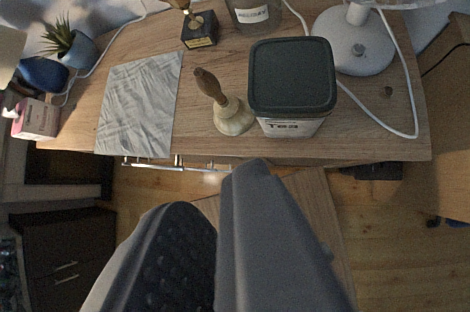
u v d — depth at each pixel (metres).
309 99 0.181
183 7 0.297
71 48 0.406
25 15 0.381
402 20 0.281
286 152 0.316
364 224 0.910
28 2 0.338
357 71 0.283
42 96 0.915
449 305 0.639
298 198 0.414
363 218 0.917
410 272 0.779
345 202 0.958
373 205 0.911
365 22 0.272
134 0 0.425
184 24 0.369
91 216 1.147
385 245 0.855
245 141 0.339
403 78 0.273
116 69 0.468
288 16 0.350
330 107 0.174
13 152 0.762
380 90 0.284
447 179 0.390
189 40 0.369
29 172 0.848
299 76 0.187
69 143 0.490
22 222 0.723
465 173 0.323
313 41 0.188
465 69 0.303
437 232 0.766
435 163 0.449
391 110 0.274
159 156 0.384
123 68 0.459
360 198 0.938
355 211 0.935
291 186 0.423
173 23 0.435
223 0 0.403
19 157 0.797
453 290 0.654
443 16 0.323
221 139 0.352
